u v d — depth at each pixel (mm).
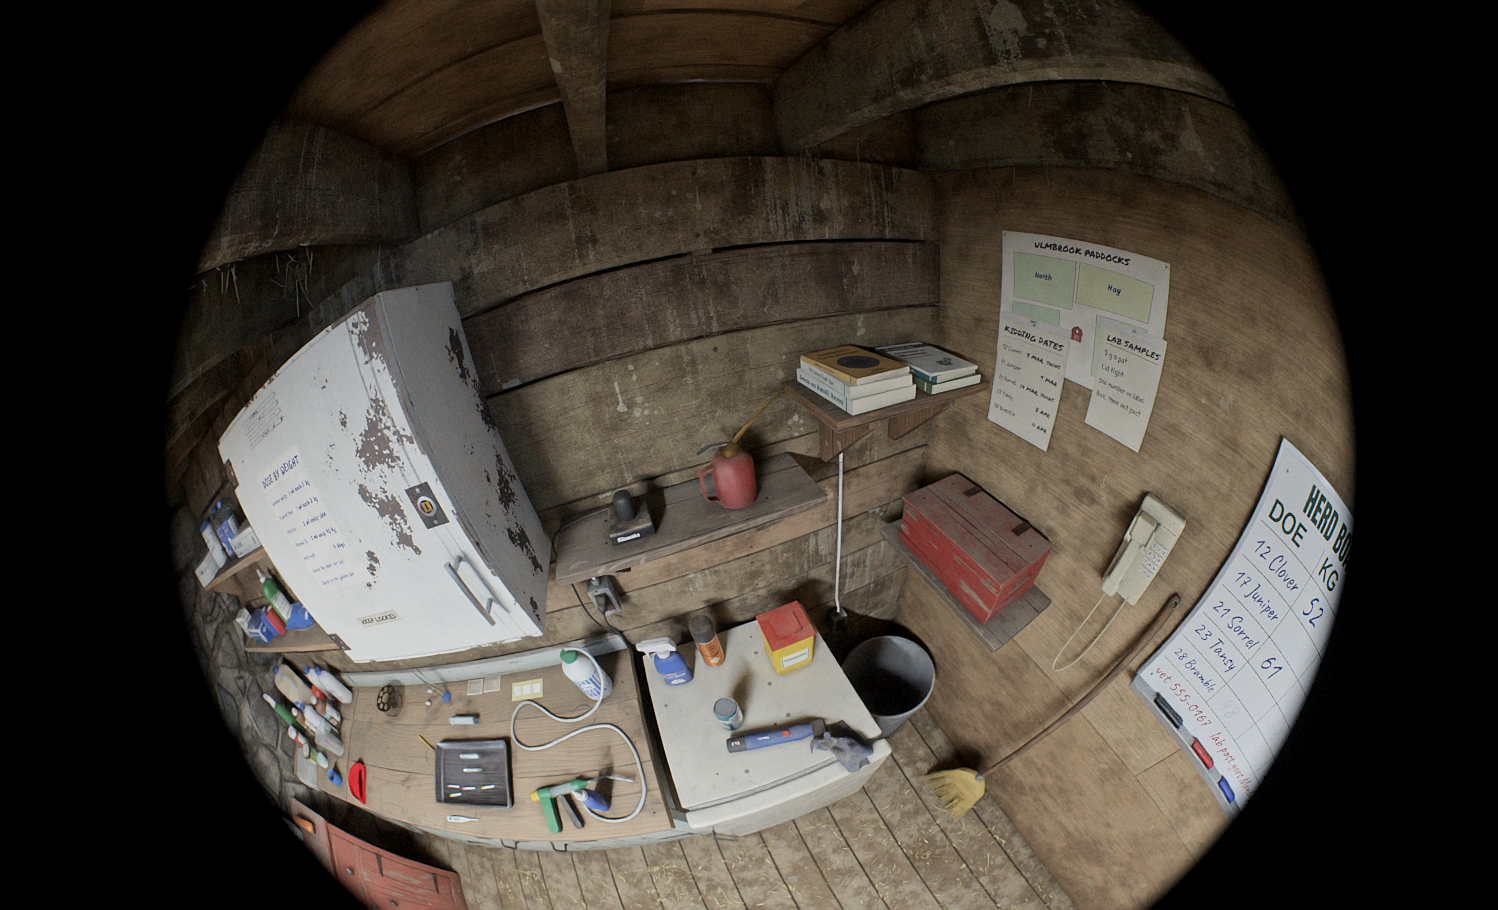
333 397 263
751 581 1106
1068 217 441
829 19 271
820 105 428
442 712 732
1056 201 447
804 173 618
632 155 526
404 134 235
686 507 770
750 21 279
